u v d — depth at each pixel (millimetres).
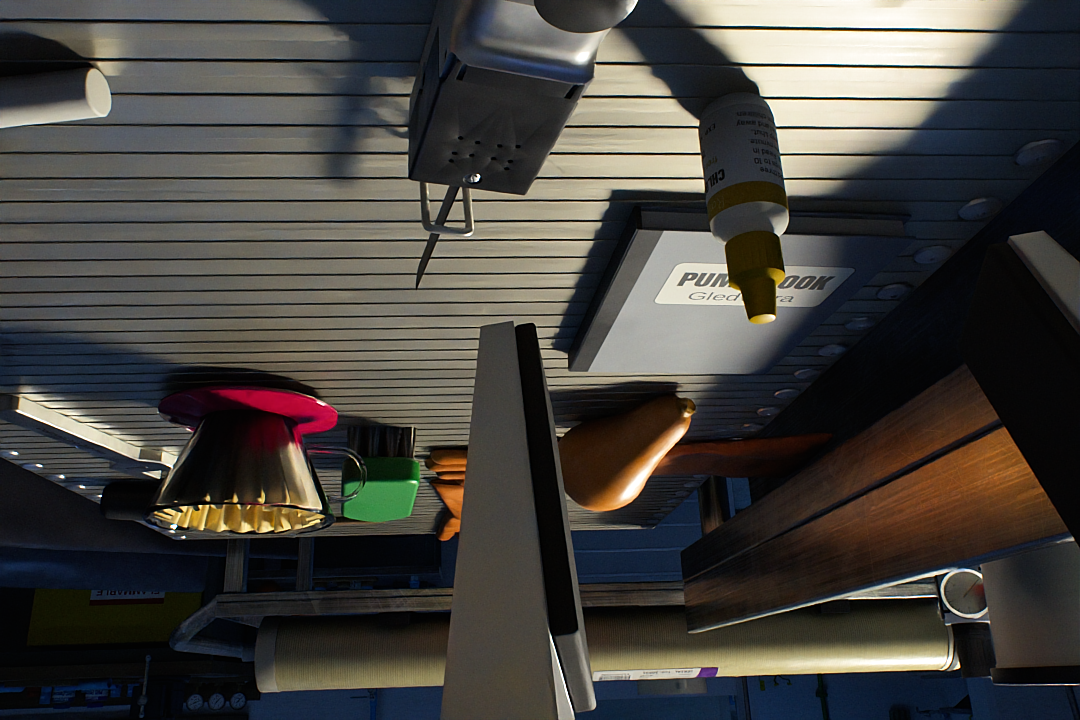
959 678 6074
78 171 318
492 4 193
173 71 267
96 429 623
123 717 3319
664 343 468
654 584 1168
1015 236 81
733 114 282
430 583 3247
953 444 465
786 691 6516
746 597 829
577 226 367
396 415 617
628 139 309
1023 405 80
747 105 283
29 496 1417
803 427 865
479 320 459
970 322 87
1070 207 472
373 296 428
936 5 251
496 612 61
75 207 340
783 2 248
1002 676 475
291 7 245
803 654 1178
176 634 1136
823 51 270
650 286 400
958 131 311
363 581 2998
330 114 291
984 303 84
